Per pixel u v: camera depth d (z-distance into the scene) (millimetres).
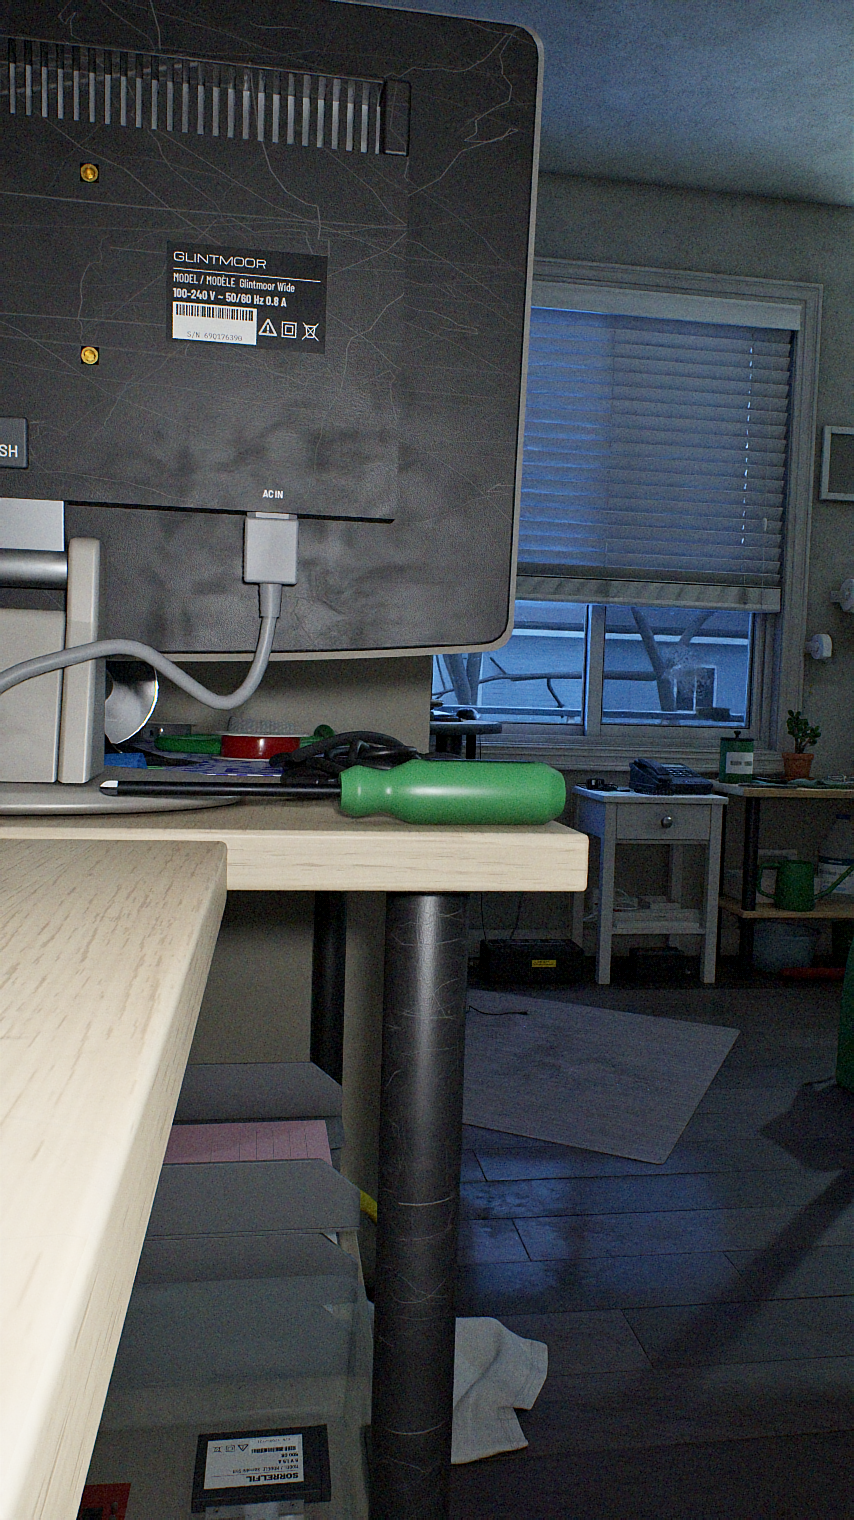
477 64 494
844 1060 2254
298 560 493
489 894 3343
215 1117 1147
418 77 491
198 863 335
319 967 1284
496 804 459
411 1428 492
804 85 2749
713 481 3384
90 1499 768
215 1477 776
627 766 3373
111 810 450
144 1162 143
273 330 471
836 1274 1500
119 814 466
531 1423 1168
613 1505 1051
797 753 3356
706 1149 1916
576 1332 1341
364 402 481
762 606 3413
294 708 1365
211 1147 1075
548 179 3238
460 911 486
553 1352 1297
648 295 3264
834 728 3488
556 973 3041
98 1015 172
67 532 484
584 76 2740
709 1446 1140
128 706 1003
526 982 3042
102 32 469
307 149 462
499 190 503
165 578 507
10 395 459
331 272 471
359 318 476
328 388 478
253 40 478
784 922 3429
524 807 463
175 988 194
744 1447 1140
